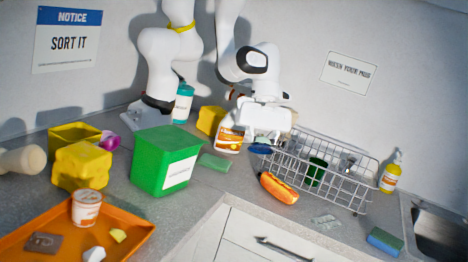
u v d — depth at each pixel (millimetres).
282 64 1698
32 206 901
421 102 1549
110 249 839
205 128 1628
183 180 1148
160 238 922
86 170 957
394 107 1587
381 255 1127
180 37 1370
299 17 1629
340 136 1687
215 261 1342
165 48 1331
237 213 1269
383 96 1591
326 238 1142
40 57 1156
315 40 1629
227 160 1398
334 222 1216
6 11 1000
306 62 1662
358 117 1643
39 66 1165
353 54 1592
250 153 1567
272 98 1240
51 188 984
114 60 1503
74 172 964
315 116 1703
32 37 1105
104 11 1346
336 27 1589
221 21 1263
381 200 1497
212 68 1812
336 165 1590
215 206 1147
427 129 1565
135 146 1075
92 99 1465
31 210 887
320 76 1654
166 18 1746
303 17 1623
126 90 1660
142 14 1563
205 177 1270
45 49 1162
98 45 1383
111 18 1394
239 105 1202
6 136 1148
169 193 1118
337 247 1137
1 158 942
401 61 1539
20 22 1050
